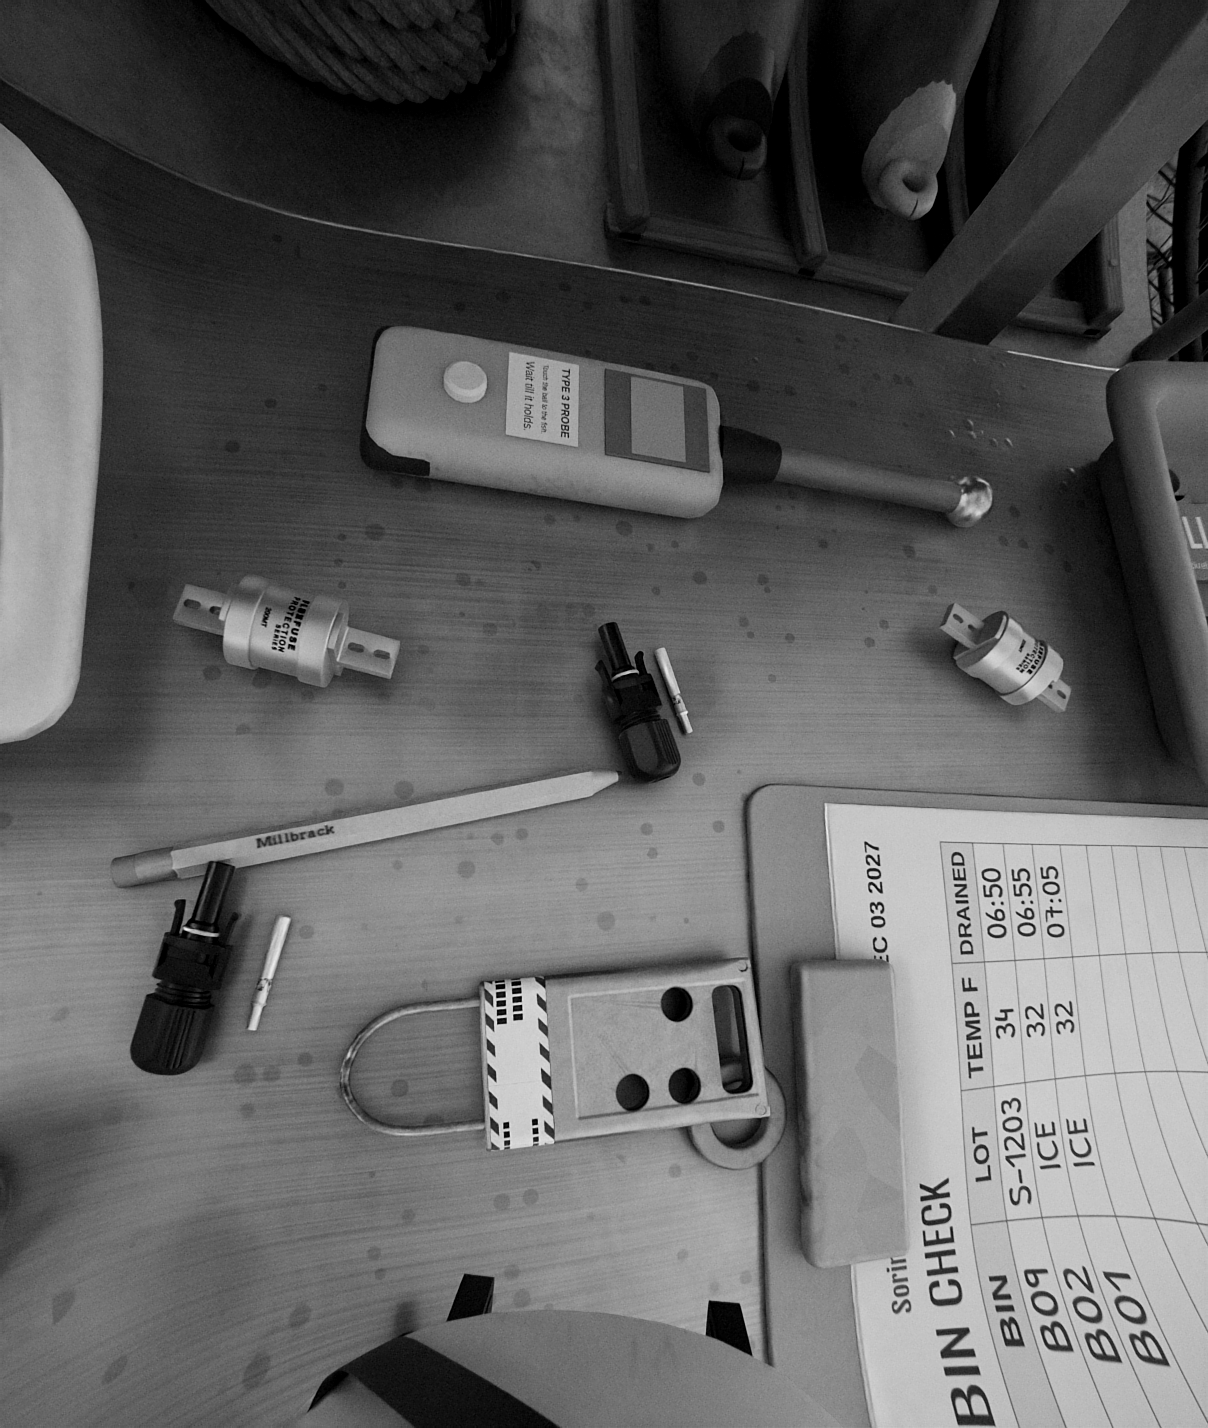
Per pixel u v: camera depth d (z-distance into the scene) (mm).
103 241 259
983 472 352
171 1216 198
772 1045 252
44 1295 191
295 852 223
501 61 620
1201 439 379
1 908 204
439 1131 215
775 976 258
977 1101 267
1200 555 372
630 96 613
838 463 302
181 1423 192
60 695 179
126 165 267
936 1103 262
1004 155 710
